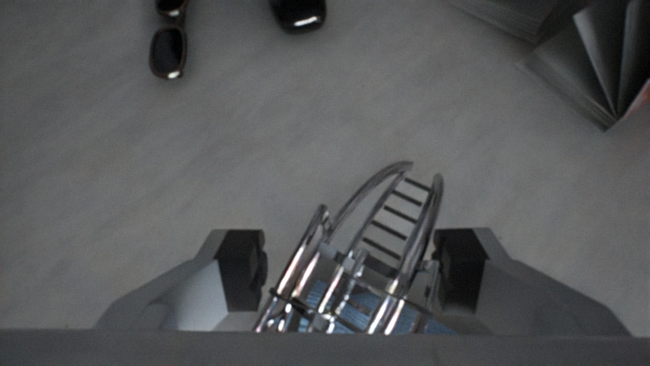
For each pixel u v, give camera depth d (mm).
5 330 63
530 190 256
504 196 256
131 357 56
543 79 293
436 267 92
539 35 312
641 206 247
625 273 230
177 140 292
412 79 303
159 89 315
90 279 249
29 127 306
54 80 327
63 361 56
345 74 309
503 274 84
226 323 232
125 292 244
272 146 284
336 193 264
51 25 357
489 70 301
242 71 317
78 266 254
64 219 269
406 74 305
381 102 295
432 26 325
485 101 289
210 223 261
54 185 282
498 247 92
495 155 269
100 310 240
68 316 240
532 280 80
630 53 235
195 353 56
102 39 344
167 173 280
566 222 245
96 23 354
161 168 282
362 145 280
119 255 255
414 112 289
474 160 268
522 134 275
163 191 274
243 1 354
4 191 282
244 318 233
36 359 56
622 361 52
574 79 275
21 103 318
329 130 287
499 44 312
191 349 57
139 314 75
